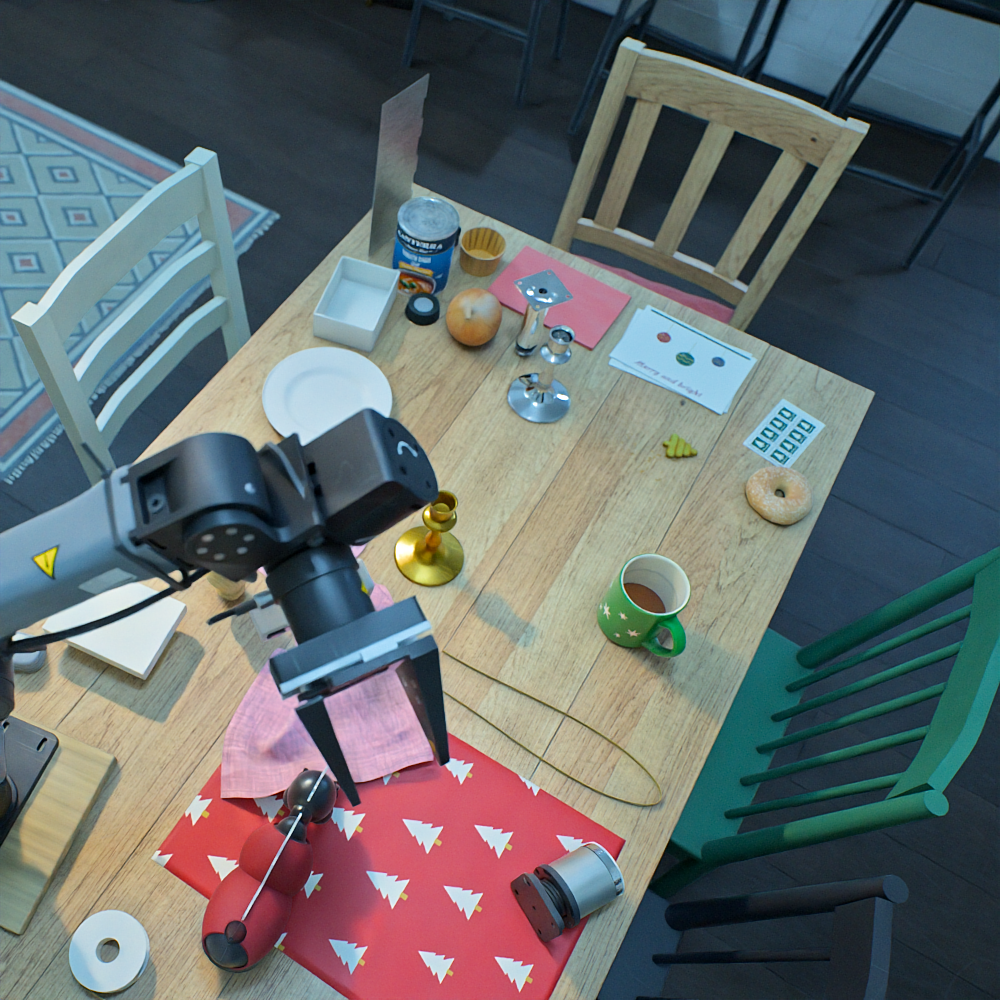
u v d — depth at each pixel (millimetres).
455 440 1227
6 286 2338
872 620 1253
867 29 2651
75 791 969
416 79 2809
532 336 1258
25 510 2026
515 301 1346
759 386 1289
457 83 2806
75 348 2246
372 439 526
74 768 981
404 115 1215
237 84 2770
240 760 996
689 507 1187
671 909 1209
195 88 2754
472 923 934
